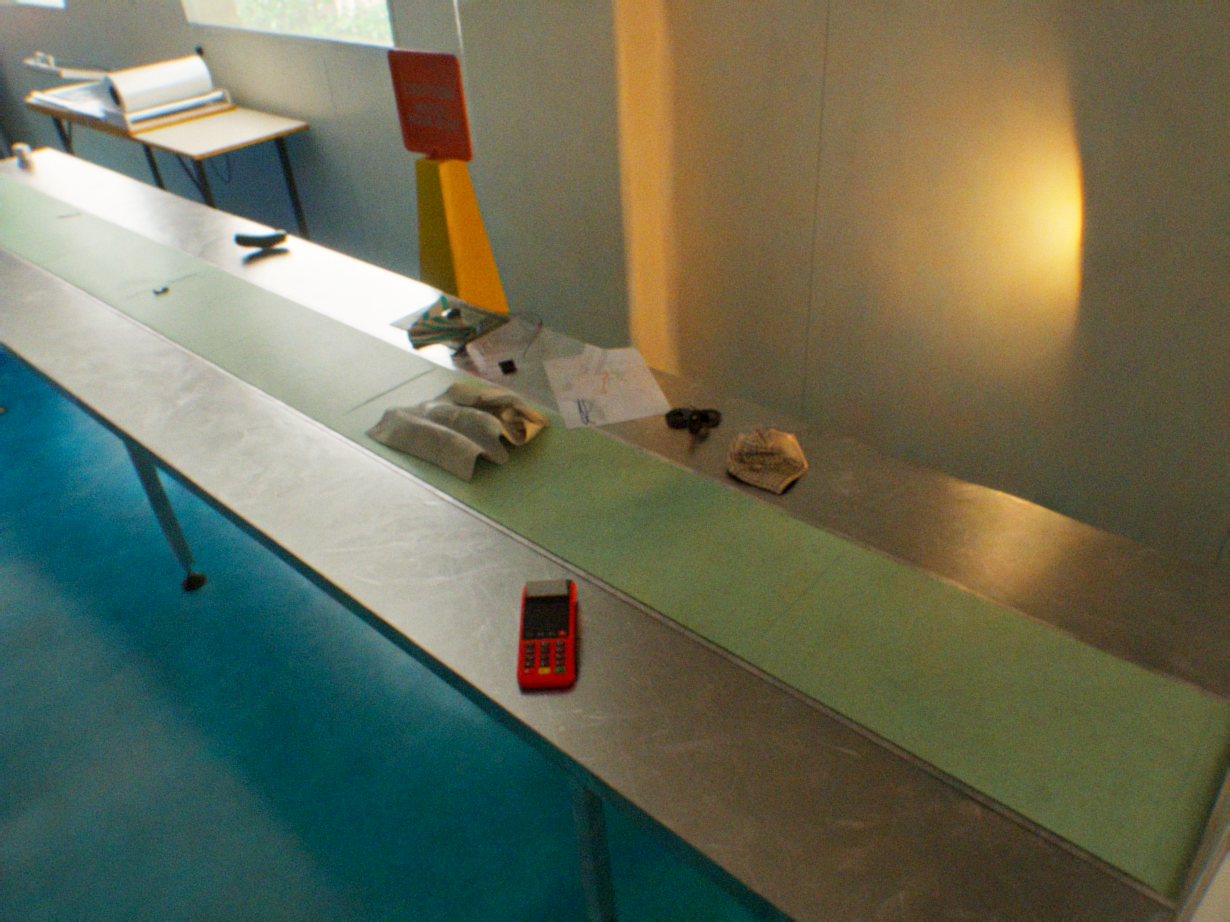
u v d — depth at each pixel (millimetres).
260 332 2175
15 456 3261
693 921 1710
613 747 1118
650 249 2832
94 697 2276
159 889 1834
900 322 2464
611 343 3012
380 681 2259
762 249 2659
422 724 2139
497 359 1986
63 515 2938
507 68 2749
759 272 2706
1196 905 864
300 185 4278
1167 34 1772
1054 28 1897
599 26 2446
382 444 1725
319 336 2136
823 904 939
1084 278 2088
